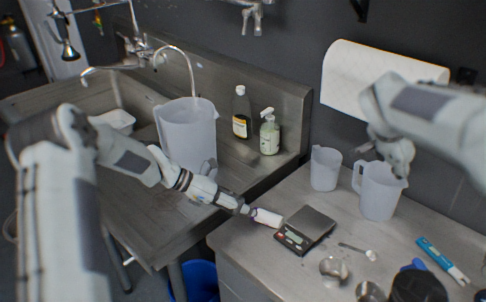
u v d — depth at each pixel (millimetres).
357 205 1107
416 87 488
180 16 1542
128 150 733
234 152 1364
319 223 1019
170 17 1595
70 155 510
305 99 1203
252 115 1415
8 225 1889
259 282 908
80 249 443
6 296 1879
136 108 1996
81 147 530
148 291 1893
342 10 1013
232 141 1421
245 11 1073
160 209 1132
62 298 404
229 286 1092
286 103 1256
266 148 1327
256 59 1337
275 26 1206
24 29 3107
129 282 1844
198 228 1065
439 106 412
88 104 1940
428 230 1026
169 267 1111
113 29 1909
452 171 996
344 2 999
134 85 1887
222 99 1507
